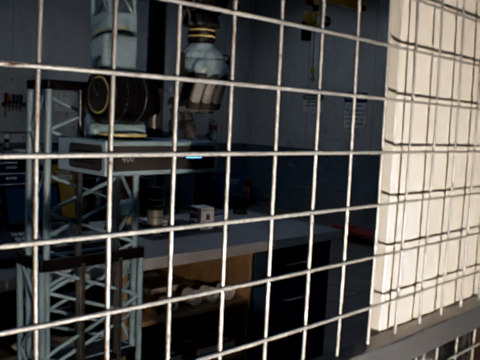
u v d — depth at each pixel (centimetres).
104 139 146.1
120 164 141.6
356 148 907.1
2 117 772.6
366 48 887.3
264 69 1035.0
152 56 172.7
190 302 254.3
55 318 203.2
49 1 801.3
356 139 906.5
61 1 813.1
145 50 914.0
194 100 128.7
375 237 60.7
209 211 284.0
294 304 287.9
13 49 775.2
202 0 126.3
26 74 788.5
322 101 948.8
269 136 1032.4
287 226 304.0
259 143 1049.7
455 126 70.2
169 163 152.1
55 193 235.1
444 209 73.1
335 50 927.5
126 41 153.0
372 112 884.4
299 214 51.7
